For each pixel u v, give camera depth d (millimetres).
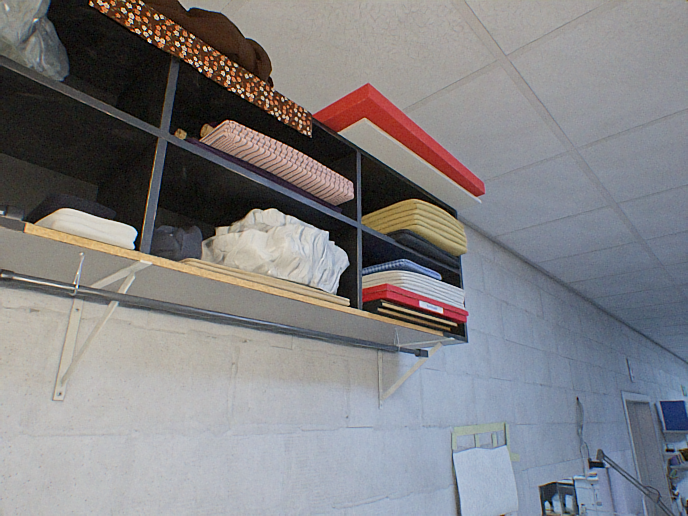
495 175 1824
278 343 1211
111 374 883
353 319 1101
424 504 1519
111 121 734
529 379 2439
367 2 1066
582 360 3245
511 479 1971
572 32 1148
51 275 767
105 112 713
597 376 3440
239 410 1075
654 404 4845
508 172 1799
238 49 927
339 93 1366
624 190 1940
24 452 755
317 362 1300
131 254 691
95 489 819
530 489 2145
